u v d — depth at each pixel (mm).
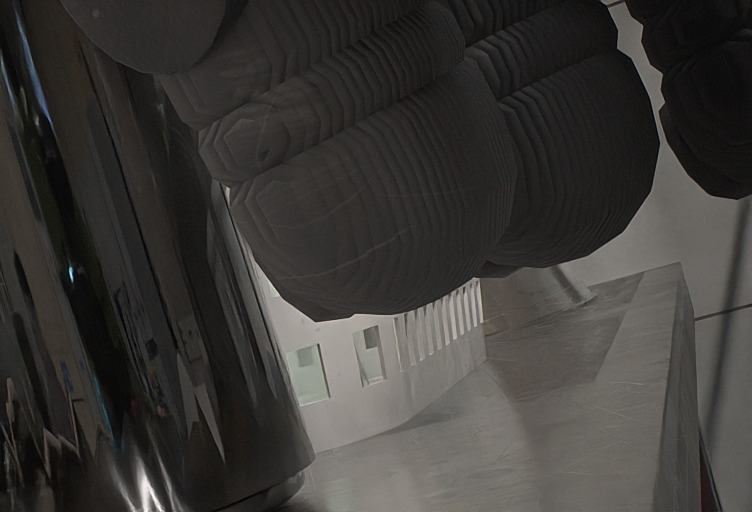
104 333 332
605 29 75
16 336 333
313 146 61
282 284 68
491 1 73
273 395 358
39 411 333
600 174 73
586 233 76
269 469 349
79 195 332
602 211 75
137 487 332
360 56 60
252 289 364
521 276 776
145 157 340
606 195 74
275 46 60
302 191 62
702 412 1013
